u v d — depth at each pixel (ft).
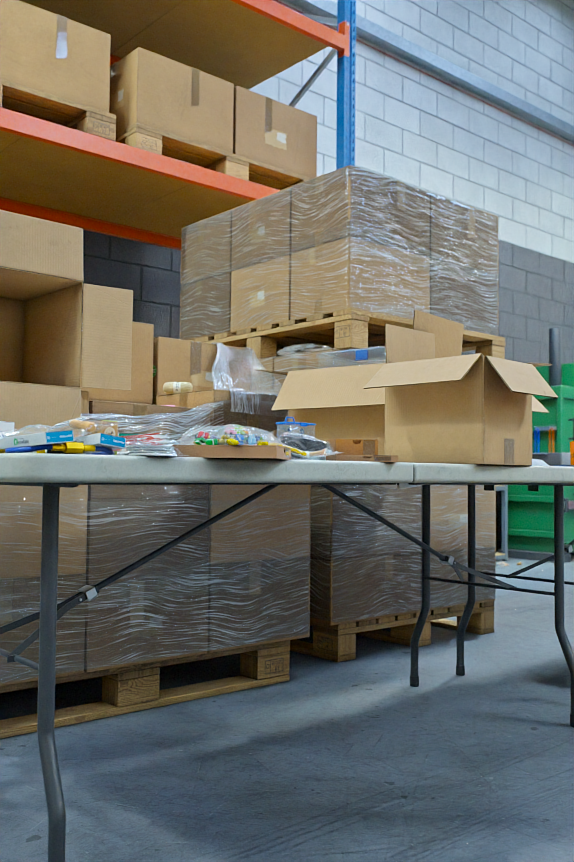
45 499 4.718
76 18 15.166
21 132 11.571
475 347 12.871
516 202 26.698
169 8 14.811
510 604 15.531
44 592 4.691
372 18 22.545
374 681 9.625
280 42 15.941
